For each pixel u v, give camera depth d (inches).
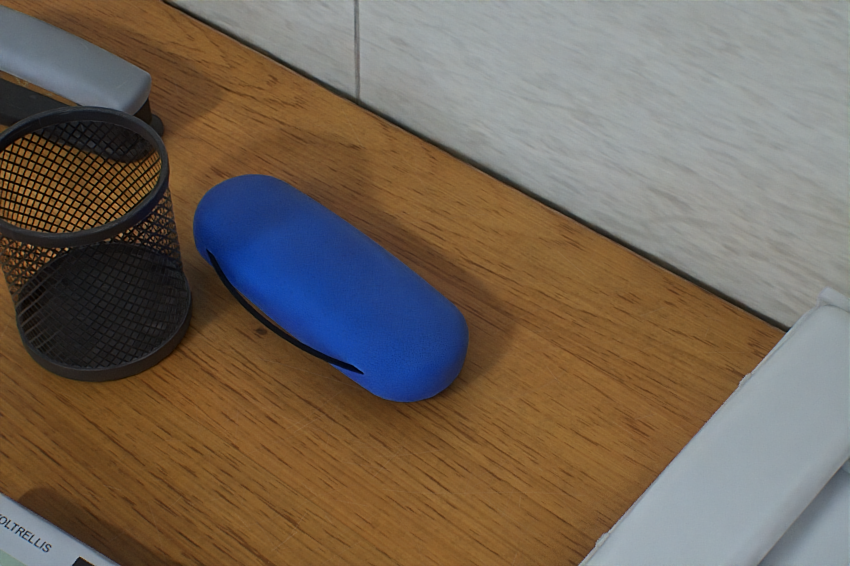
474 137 27.75
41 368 23.52
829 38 20.75
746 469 18.38
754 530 17.95
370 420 22.93
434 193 26.85
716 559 17.88
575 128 25.64
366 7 27.40
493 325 24.48
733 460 18.48
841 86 21.15
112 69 26.47
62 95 26.41
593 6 23.45
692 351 24.18
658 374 23.79
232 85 29.01
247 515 21.56
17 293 22.18
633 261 25.69
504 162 27.62
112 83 26.26
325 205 26.53
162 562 20.93
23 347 23.83
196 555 21.03
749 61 22.01
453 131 28.07
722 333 24.49
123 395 23.16
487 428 22.88
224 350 23.91
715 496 18.27
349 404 23.15
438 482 22.09
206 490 21.87
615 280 25.34
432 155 27.63
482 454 22.50
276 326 24.33
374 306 22.68
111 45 29.86
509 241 25.97
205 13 31.27
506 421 22.99
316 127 28.14
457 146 28.29
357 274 23.18
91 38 30.02
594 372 23.78
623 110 24.53
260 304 23.69
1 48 26.29
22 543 20.24
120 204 26.39
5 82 28.40
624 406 23.28
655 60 23.30
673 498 18.39
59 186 26.70
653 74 23.52
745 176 23.61
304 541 21.26
